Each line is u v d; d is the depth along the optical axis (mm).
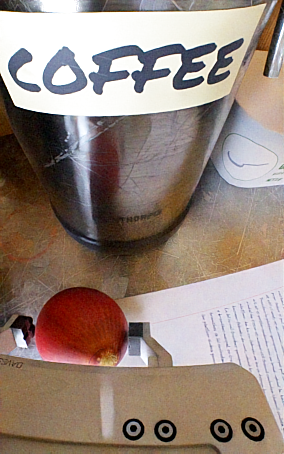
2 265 216
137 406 76
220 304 207
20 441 63
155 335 194
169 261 225
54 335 128
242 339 193
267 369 180
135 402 78
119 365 182
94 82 63
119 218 156
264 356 185
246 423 66
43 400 77
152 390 84
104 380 89
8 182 260
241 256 229
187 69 63
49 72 60
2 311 197
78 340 125
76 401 78
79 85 64
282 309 204
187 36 53
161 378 90
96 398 80
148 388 85
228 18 51
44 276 214
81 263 221
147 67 60
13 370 90
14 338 134
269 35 236
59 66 58
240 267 223
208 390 82
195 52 58
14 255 221
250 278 218
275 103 185
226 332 196
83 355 122
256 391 79
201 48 57
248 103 181
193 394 81
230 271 222
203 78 69
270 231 242
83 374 92
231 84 81
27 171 267
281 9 71
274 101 187
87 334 127
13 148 285
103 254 226
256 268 223
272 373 178
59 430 66
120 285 213
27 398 77
